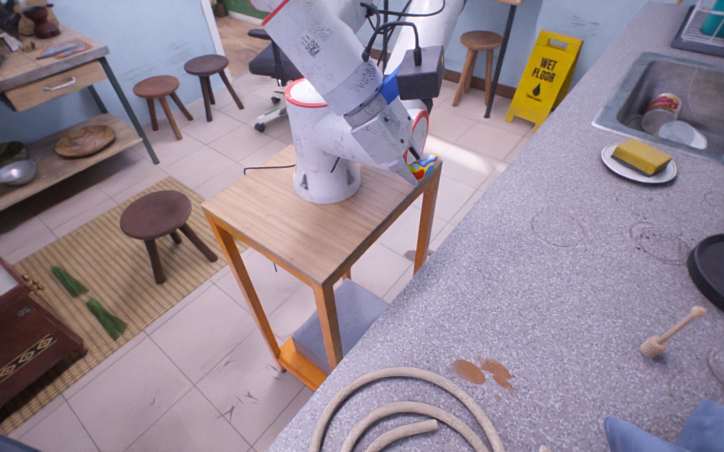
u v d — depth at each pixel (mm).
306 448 437
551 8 2307
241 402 1354
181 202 1613
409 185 809
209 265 1788
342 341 1235
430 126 2575
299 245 700
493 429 433
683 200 700
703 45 1164
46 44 1885
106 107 2463
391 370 485
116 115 2532
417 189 815
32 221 2046
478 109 2710
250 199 794
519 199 716
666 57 1117
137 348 1511
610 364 493
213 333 1547
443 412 448
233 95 2727
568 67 2209
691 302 552
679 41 1147
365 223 734
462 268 608
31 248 1907
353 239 706
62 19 2094
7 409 1358
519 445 432
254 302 1056
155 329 1569
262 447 1252
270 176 845
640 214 679
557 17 2315
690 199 701
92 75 1873
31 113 2172
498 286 582
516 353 507
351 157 671
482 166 2254
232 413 1329
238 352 1486
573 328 530
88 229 1982
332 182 751
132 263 1812
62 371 1450
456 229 668
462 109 2717
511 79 2716
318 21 403
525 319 542
